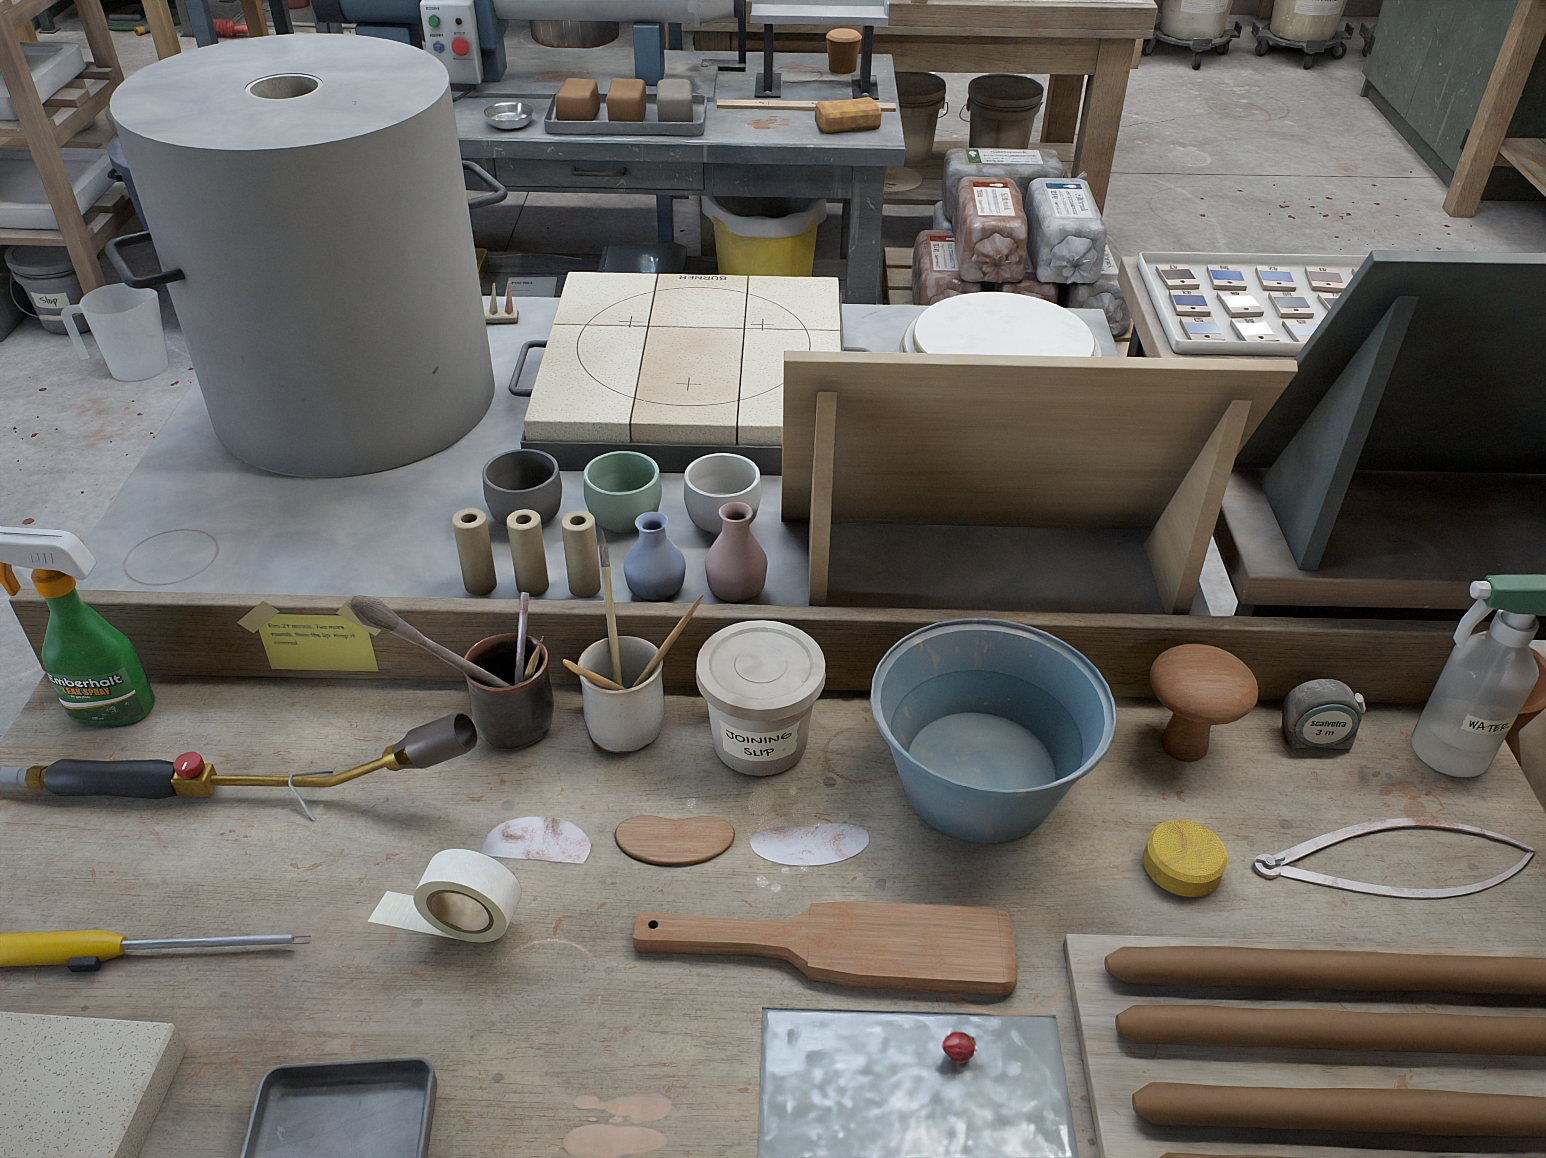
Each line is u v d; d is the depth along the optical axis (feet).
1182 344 5.187
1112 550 4.679
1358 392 3.786
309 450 4.869
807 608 4.220
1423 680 4.303
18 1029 3.279
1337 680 4.312
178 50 10.747
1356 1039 3.290
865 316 5.967
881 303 11.507
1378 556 4.251
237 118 4.319
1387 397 4.140
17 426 9.864
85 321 10.876
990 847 3.901
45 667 4.086
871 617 4.191
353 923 3.671
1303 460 4.174
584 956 3.597
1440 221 12.898
